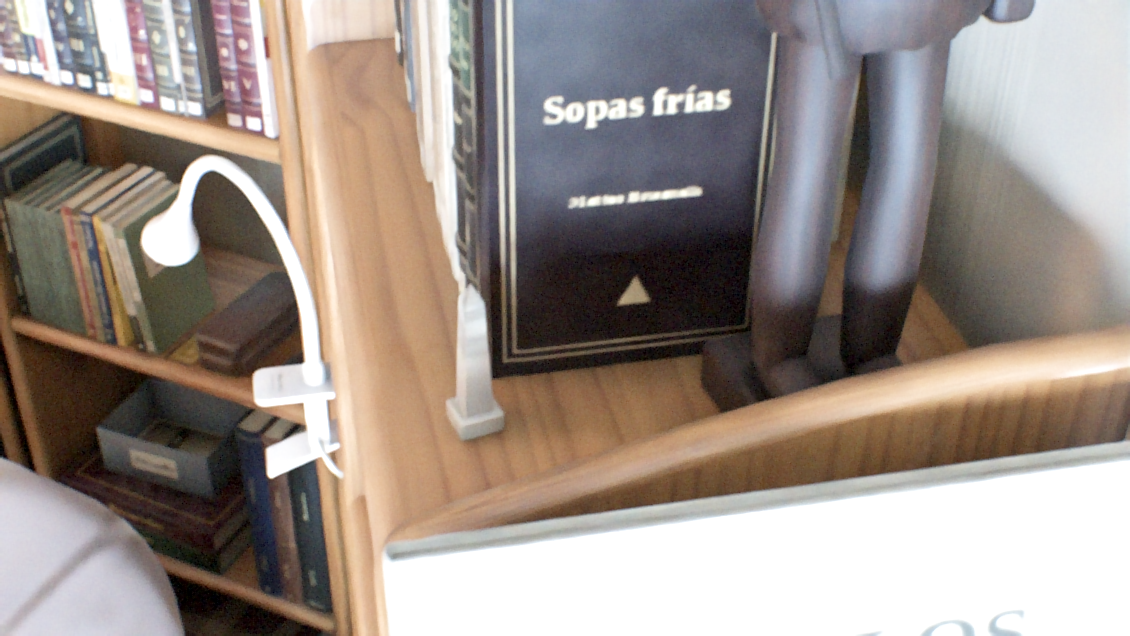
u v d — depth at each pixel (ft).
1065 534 1.395
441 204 2.068
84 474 6.338
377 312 1.951
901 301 1.610
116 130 6.122
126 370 6.592
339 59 2.624
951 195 2.025
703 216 1.757
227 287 6.016
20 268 5.698
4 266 5.712
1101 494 1.383
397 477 1.672
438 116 1.976
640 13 1.590
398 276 2.026
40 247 5.563
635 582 1.312
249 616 7.302
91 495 6.274
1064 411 1.492
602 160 1.684
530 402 1.791
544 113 1.634
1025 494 1.363
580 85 1.624
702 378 1.800
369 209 2.179
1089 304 1.698
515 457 1.704
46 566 3.594
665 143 1.689
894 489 1.355
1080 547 1.407
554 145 1.659
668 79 1.643
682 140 1.691
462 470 1.683
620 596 1.315
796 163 1.503
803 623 1.375
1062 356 1.463
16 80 5.100
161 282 5.561
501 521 1.420
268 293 5.695
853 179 2.373
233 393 5.452
